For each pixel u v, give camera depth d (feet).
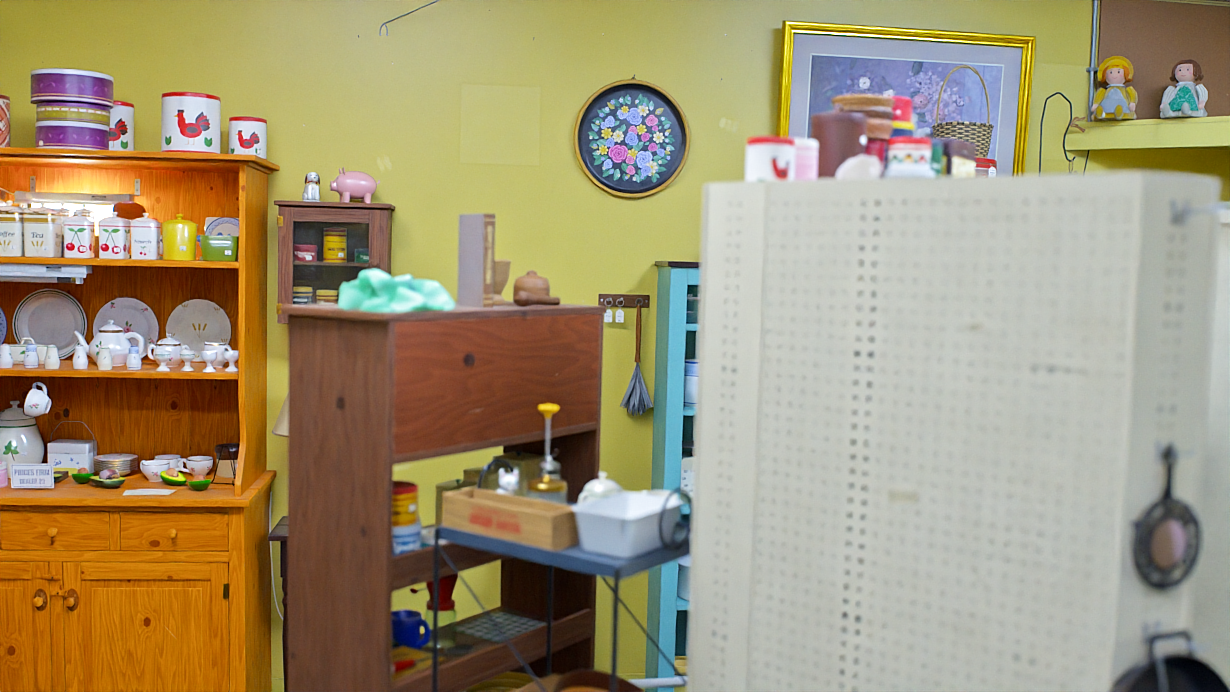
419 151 13.319
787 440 6.635
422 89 13.266
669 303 12.873
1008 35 13.761
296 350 8.164
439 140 13.337
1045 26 14.131
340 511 7.967
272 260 13.212
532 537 7.294
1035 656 5.727
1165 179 5.358
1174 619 5.620
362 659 7.908
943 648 6.052
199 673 11.903
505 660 8.834
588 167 13.553
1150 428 5.450
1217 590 8.222
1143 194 5.302
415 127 13.291
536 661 10.131
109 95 11.817
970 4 13.990
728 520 6.968
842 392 6.389
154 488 12.126
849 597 6.410
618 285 13.731
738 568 6.916
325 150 13.186
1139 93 14.313
